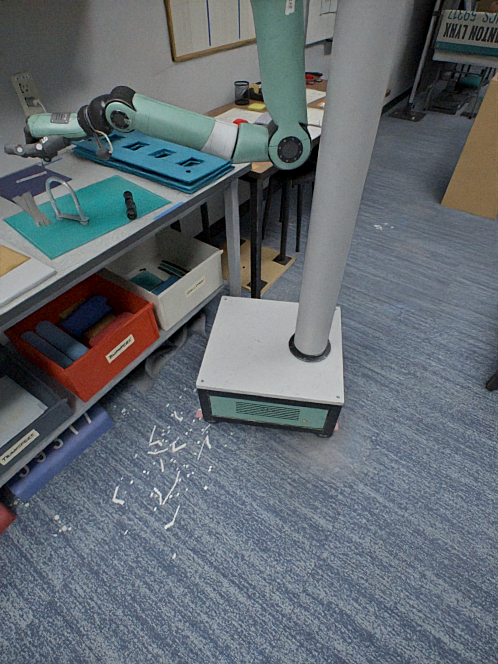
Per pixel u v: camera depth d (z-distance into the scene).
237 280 1.601
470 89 4.876
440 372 1.603
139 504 1.227
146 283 1.636
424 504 1.222
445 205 2.630
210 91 1.792
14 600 1.041
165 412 1.471
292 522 1.187
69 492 1.254
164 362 1.647
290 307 1.460
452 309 1.881
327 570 1.093
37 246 0.896
